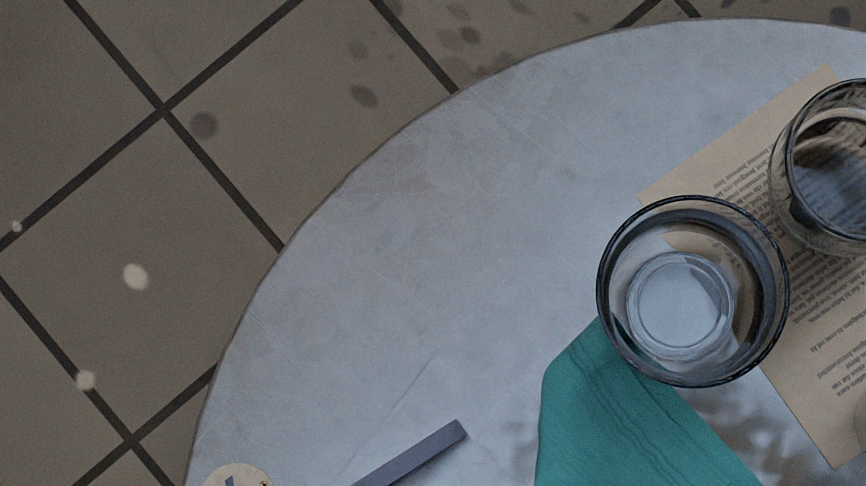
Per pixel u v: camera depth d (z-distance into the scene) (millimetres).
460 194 1207
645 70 1217
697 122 1213
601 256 1203
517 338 1196
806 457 1188
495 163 1210
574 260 1202
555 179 1208
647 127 1212
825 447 1188
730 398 1192
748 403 1192
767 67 1217
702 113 1214
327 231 1204
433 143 1211
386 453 1188
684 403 1189
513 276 1201
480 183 1208
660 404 1189
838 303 1198
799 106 1213
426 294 1200
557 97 1215
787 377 1193
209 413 1191
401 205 1206
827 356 1195
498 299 1199
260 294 1199
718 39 1219
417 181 1208
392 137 1212
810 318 1197
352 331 1197
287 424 1190
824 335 1196
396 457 1155
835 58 1218
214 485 1184
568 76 1216
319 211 1206
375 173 1209
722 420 1191
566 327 1197
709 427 1187
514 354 1195
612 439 1179
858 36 1220
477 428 1190
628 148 1211
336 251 1203
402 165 1209
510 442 1189
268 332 1197
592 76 1216
